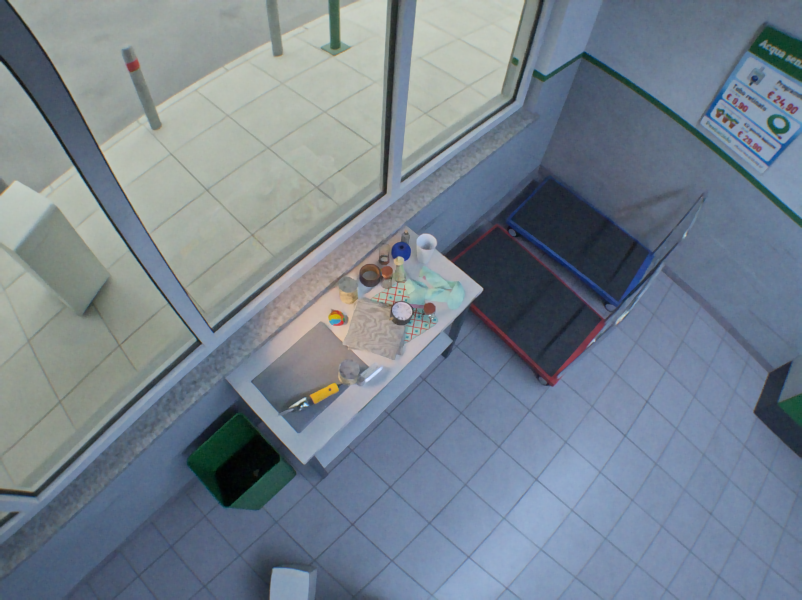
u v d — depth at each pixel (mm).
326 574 2331
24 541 1476
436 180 2410
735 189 2438
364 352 2030
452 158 2488
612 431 2788
